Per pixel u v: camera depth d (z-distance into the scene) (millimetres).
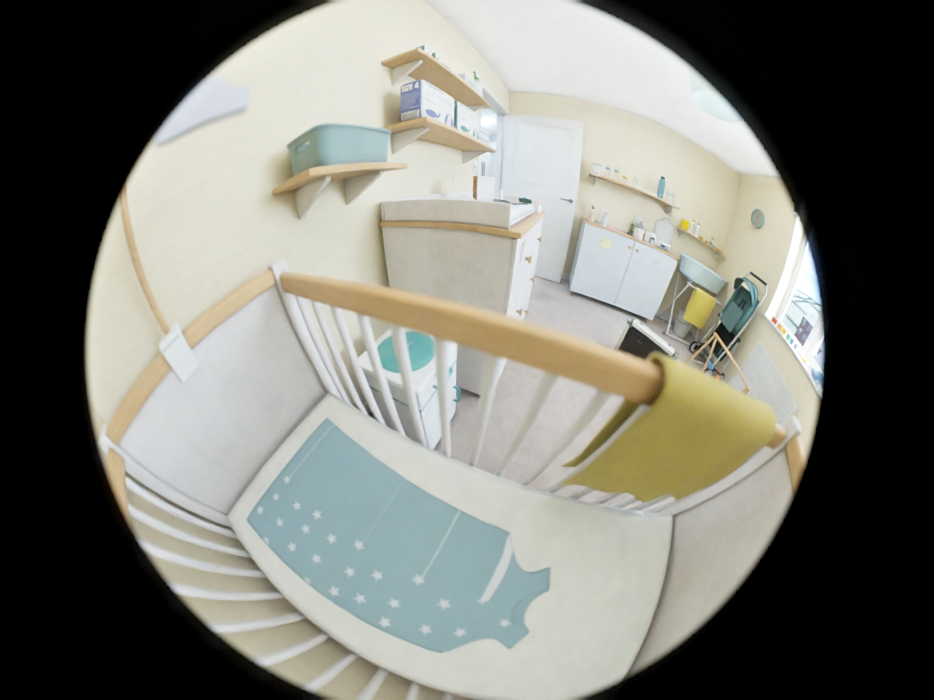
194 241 217
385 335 863
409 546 333
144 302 126
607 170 1475
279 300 427
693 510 234
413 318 285
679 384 151
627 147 1163
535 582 261
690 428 153
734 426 109
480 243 689
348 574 263
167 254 157
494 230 629
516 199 1296
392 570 287
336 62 200
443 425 440
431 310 263
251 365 390
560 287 2387
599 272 1902
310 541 301
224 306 285
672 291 1835
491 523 381
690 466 179
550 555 309
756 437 85
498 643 156
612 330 1780
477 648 149
